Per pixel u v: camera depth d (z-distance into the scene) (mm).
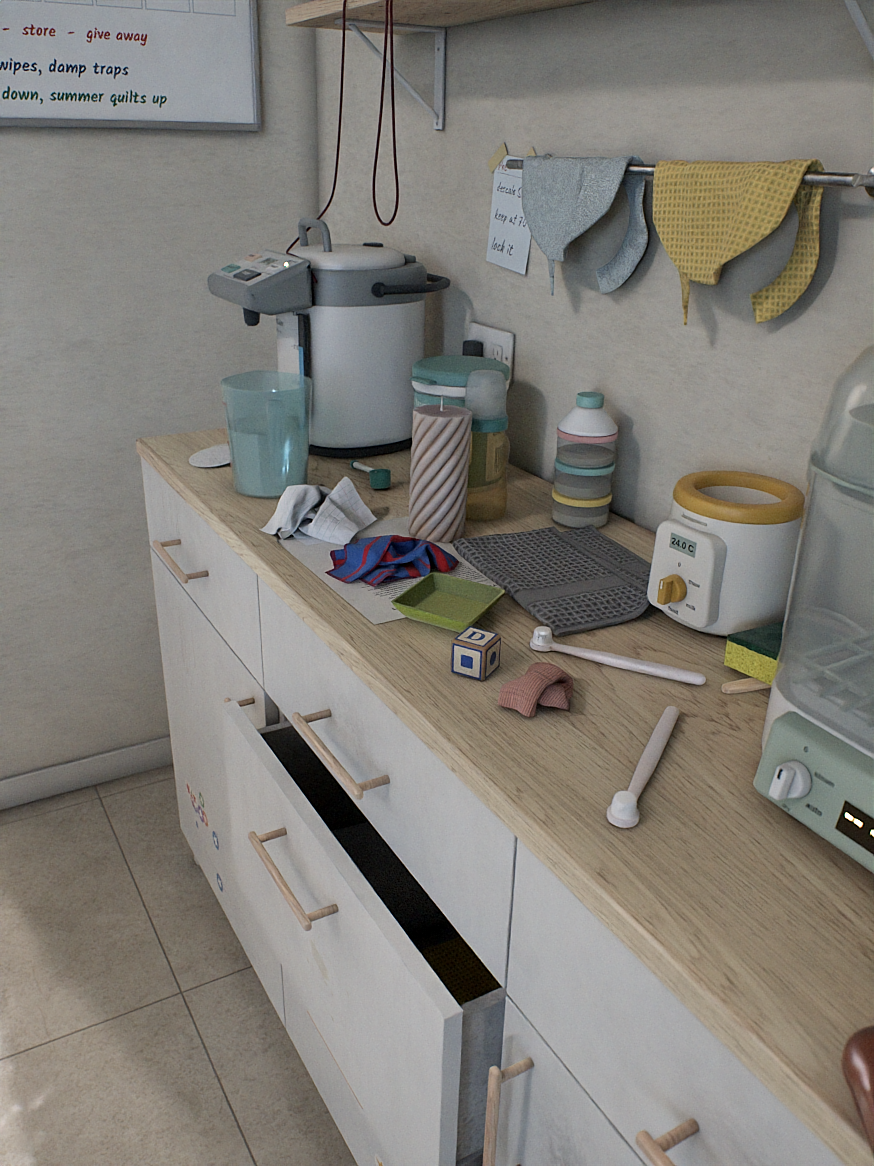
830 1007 528
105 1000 1566
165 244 1773
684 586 915
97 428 1834
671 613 943
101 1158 1314
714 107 1006
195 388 1901
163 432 1901
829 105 889
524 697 793
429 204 1535
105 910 1753
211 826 1595
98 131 1649
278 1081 1437
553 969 690
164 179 1731
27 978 1602
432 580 1009
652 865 634
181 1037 1504
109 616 1984
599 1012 646
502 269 1396
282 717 1206
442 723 787
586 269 1235
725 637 937
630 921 589
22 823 1972
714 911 596
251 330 1915
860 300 902
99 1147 1329
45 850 1898
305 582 1036
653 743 749
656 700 828
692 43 1015
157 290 1796
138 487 1916
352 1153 1238
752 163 902
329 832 944
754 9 939
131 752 2114
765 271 991
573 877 636
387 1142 923
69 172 1650
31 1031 1504
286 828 1016
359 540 1081
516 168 1232
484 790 722
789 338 981
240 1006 1564
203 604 1363
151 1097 1405
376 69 1600
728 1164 553
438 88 1440
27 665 1934
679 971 554
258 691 1205
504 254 1380
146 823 1984
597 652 886
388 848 1198
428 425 1094
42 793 2042
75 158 1646
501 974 764
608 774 727
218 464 1394
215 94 1710
